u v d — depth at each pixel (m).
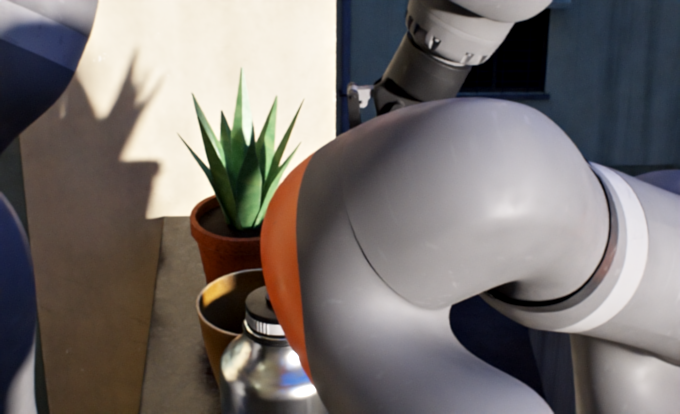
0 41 1.296
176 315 1.940
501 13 1.401
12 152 2.127
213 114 2.108
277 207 1.021
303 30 2.054
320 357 0.978
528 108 0.976
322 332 0.979
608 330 1.172
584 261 1.038
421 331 0.983
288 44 2.063
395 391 0.936
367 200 0.952
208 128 1.902
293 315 0.999
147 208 2.174
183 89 2.088
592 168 1.118
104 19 2.034
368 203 0.951
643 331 1.182
